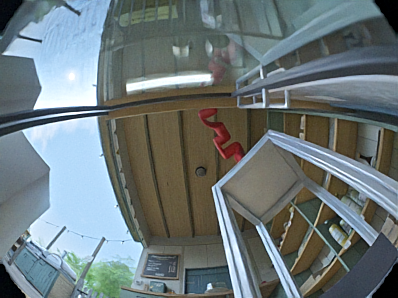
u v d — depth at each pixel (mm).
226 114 2081
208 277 1718
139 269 1784
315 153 333
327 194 483
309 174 1058
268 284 998
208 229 2606
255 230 2587
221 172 2301
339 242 499
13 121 110
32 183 474
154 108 625
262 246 2142
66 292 798
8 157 362
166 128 2109
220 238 2523
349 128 631
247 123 2100
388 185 88
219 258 2047
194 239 2551
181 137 2099
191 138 2156
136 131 2106
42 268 773
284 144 494
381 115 383
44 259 977
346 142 651
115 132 1806
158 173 2280
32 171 519
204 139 2164
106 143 2135
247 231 2603
